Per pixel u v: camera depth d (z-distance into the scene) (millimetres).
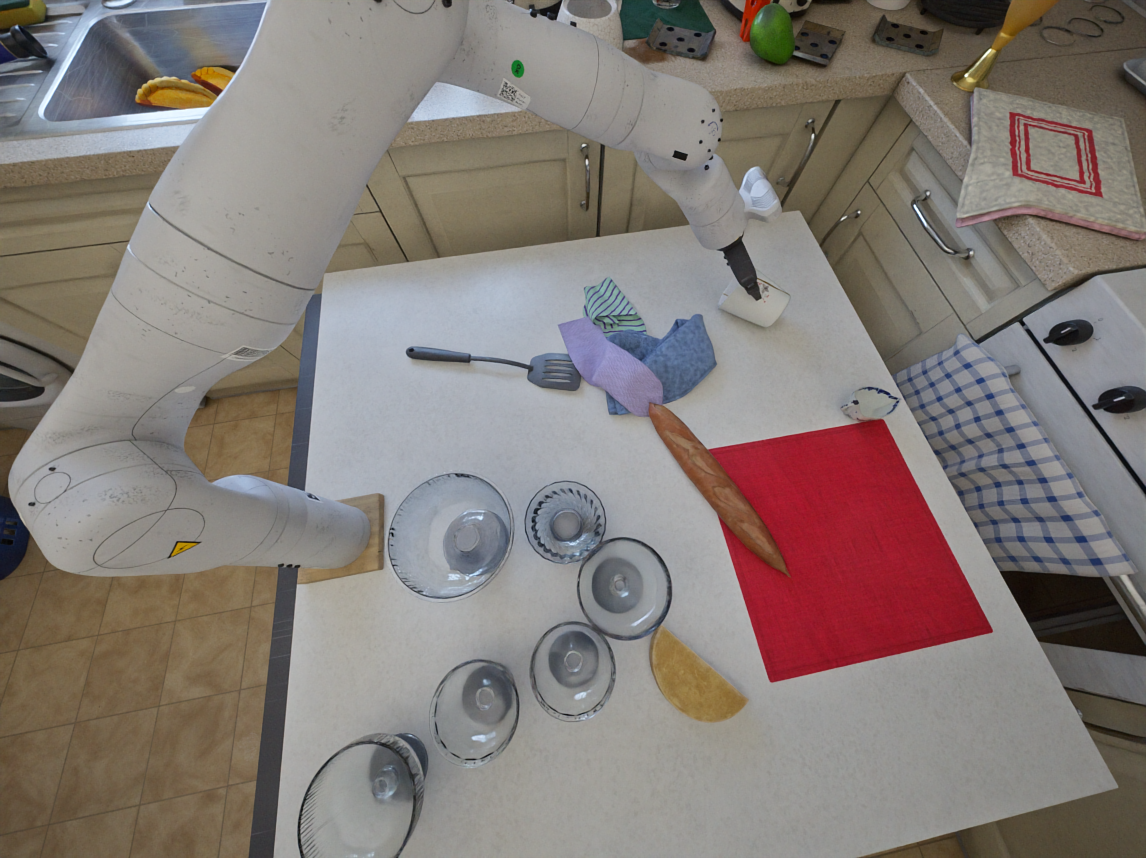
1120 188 589
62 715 1090
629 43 754
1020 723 498
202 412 1443
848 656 525
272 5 196
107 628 1172
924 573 565
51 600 1200
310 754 482
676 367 652
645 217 974
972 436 668
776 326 730
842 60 736
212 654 1148
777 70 723
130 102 819
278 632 535
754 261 791
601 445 638
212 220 223
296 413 660
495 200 860
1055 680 516
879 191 858
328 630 534
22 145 630
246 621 1182
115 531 262
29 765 1047
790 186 978
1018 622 542
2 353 983
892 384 685
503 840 453
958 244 720
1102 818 645
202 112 661
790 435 646
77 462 266
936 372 710
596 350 703
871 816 463
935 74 721
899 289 849
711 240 545
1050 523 580
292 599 551
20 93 689
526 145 764
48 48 743
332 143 232
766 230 823
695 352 664
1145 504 523
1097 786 475
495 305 745
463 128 682
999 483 644
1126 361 523
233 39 846
